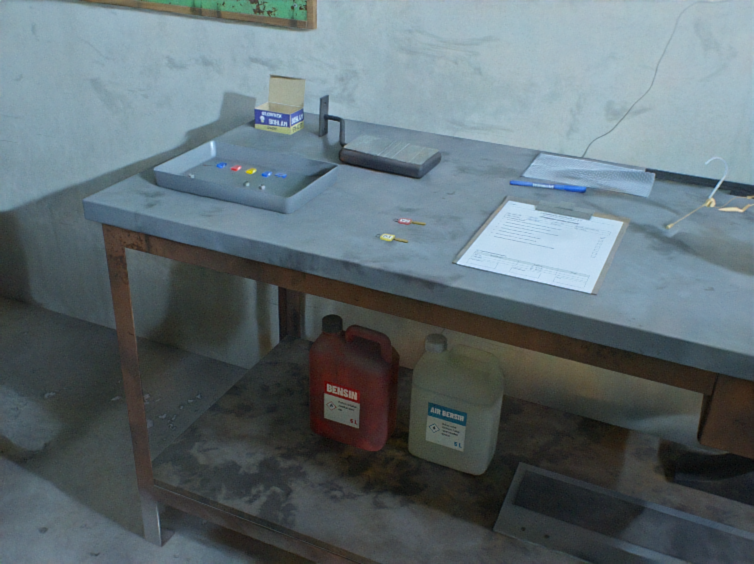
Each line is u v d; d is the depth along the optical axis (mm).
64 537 1861
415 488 1752
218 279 2381
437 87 1849
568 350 1192
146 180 1548
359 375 1763
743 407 1116
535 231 1383
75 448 2136
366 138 1703
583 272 1249
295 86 1851
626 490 1768
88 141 2367
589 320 1136
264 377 2105
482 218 1436
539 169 1672
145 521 1828
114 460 2099
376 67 1891
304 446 1865
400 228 1386
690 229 1421
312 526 1643
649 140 1702
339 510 1686
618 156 1743
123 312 1565
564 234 1375
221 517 1706
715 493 1760
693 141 1667
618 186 1598
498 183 1595
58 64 2292
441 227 1395
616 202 1524
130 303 1547
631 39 1635
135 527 1895
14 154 2519
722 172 1669
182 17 2055
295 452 1845
